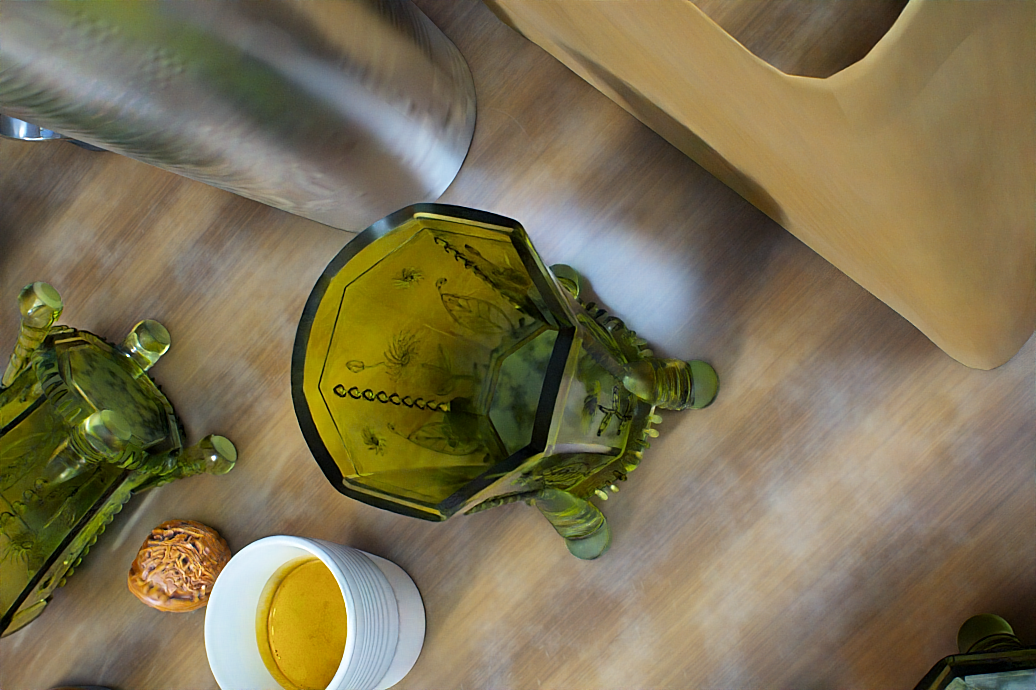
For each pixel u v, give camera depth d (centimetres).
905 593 40.3
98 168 59.2
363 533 49.4
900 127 19.6
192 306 55.2
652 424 45.0
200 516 53.0
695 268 45.3
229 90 37.6
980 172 24.4
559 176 48.4
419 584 48.0
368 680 43.6
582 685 44.5
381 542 49.0
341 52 40.7
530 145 49.2
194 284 55.4
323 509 50.4
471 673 46.4
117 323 56.9
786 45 45.3
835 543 41.5
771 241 44.3
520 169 49.2
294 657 45.9
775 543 42.4
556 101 49.0
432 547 48.0
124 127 37.1
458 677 46.6
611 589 44.6
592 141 48.0
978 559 39.5
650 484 44.7
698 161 44.4
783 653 41.7
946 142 21.6
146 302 56.4
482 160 50.0
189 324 55.1
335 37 40.2
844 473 41.8
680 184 46.2
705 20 18.7
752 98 22.7
